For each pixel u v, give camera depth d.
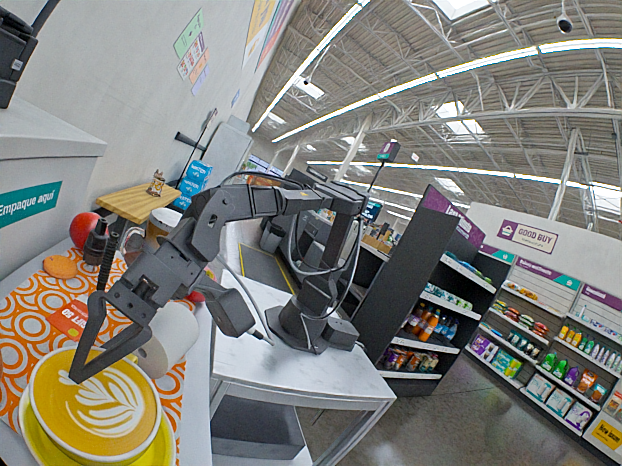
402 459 0.916
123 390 0.141
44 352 0.156
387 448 0.974
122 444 0.099
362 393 0.518
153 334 0.224
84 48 0.456
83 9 0.340
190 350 0.324
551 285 2.756
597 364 1.534
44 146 0.210
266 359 0.490
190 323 0.288
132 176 1.504
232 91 4.094
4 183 0.153
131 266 0.138
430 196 1.567
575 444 1.150
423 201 1.556
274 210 0.333
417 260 1.385
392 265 1.544
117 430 0.107
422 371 1.627
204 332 0.381
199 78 1.830
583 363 1.857
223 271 0.805
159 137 1.691
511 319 2.888
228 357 0.436
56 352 0.122
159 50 0.935
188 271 0.218
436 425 1.294
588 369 1.752
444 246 1.261
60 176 0.283
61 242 0.334
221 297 0.228
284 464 0.590
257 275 2.487
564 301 2.487
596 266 2.227
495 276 1.681
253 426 0.604
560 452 1.042
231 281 0.766
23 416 0.071
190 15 0.977
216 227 0.241
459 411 1.562
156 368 0.226
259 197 0.313
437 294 1.467
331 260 0.619
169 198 1.782
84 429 0.089
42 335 0.170
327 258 0.625
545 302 2.742
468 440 1.192
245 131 4.992
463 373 2.446
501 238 3.851
